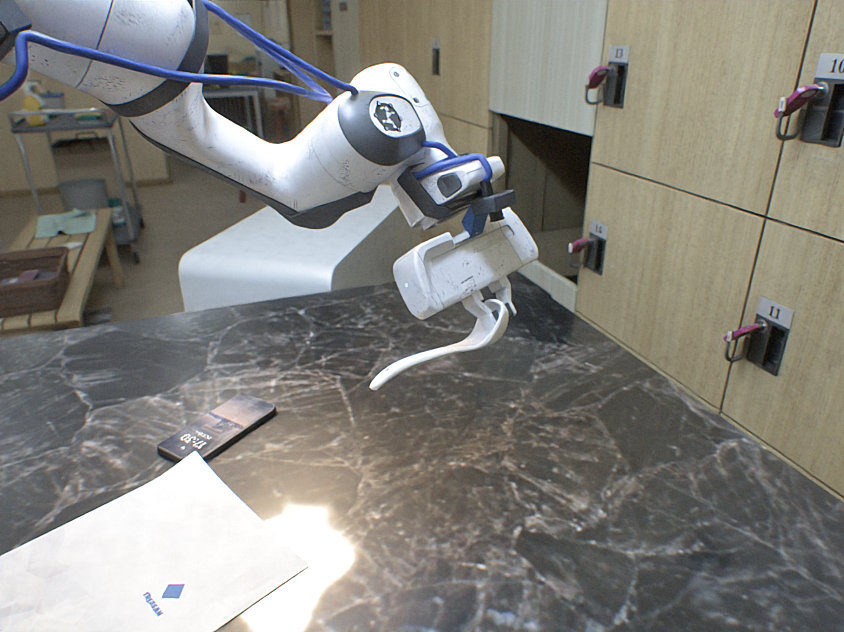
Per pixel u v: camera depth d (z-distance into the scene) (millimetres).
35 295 2137
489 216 737
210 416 865
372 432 846
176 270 3772
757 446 811
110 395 937
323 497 730
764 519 692
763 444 986
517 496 729
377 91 630
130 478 764
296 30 5722
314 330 1132
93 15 438
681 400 912
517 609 588
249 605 593
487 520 694
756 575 622
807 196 849
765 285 936
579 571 628
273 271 1360
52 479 763
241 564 638
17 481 760
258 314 1196
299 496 732
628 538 668
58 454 808
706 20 963
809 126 828
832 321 843
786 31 841
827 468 885
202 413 891
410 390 943
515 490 738
